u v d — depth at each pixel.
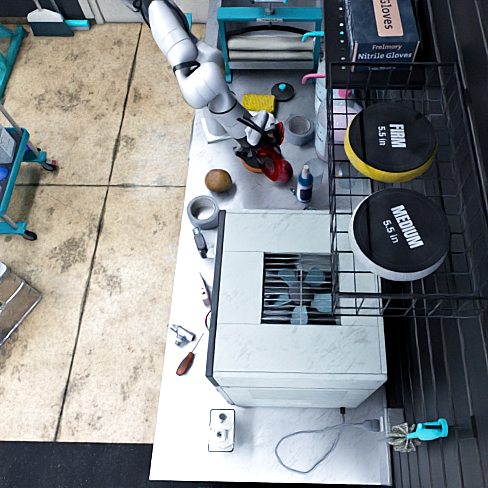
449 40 0.744
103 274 2.404
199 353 1.310
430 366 0.819
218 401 1.255
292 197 1.522
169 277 2.394
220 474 1.181
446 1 0.761
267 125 1.599
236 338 0.873
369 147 0.693
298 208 1.504
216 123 1.553
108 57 3.049
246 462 1.192
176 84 2.945
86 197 2.600
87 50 3.077
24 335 2.273
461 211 0.666
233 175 1.560
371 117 0.717
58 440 2.071
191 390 1.268
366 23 0.835
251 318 0.889
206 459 1.196
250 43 1.613
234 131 1.108
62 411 2.131
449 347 0.724
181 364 1.270
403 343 1.014
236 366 0.851
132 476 2.004
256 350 0.863
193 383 1.276
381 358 0.855
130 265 2.424
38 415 2.116
